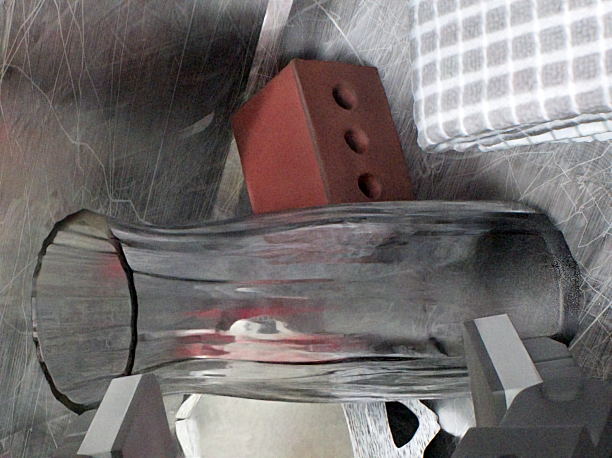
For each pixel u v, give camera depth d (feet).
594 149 1.518
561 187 1.562
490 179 1.656
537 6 1.306
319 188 1.694
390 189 1.745
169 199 2.073
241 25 1.969
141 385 0.634
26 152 1.881
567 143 1.550
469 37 1.386
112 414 0.599
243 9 1.955
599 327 1.530
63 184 1.946
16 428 2.154
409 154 1.777
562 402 0.483
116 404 0.613
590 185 1.526
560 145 1.559
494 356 0.560
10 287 1.994
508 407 0.519
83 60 1.851
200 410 1.919
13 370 2.085
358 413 1.645
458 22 1.400
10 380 2.093
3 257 1.957
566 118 1.352
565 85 1.289
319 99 1.727
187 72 1.961
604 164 1.507
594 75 1.264
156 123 1.980
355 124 1.751
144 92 1.937
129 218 2.049
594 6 1.258
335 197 1.682
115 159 1.974
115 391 0.633
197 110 2.009
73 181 1.953
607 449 0.458
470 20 1.385
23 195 1.918
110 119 1.930
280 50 1.998
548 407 0.481
